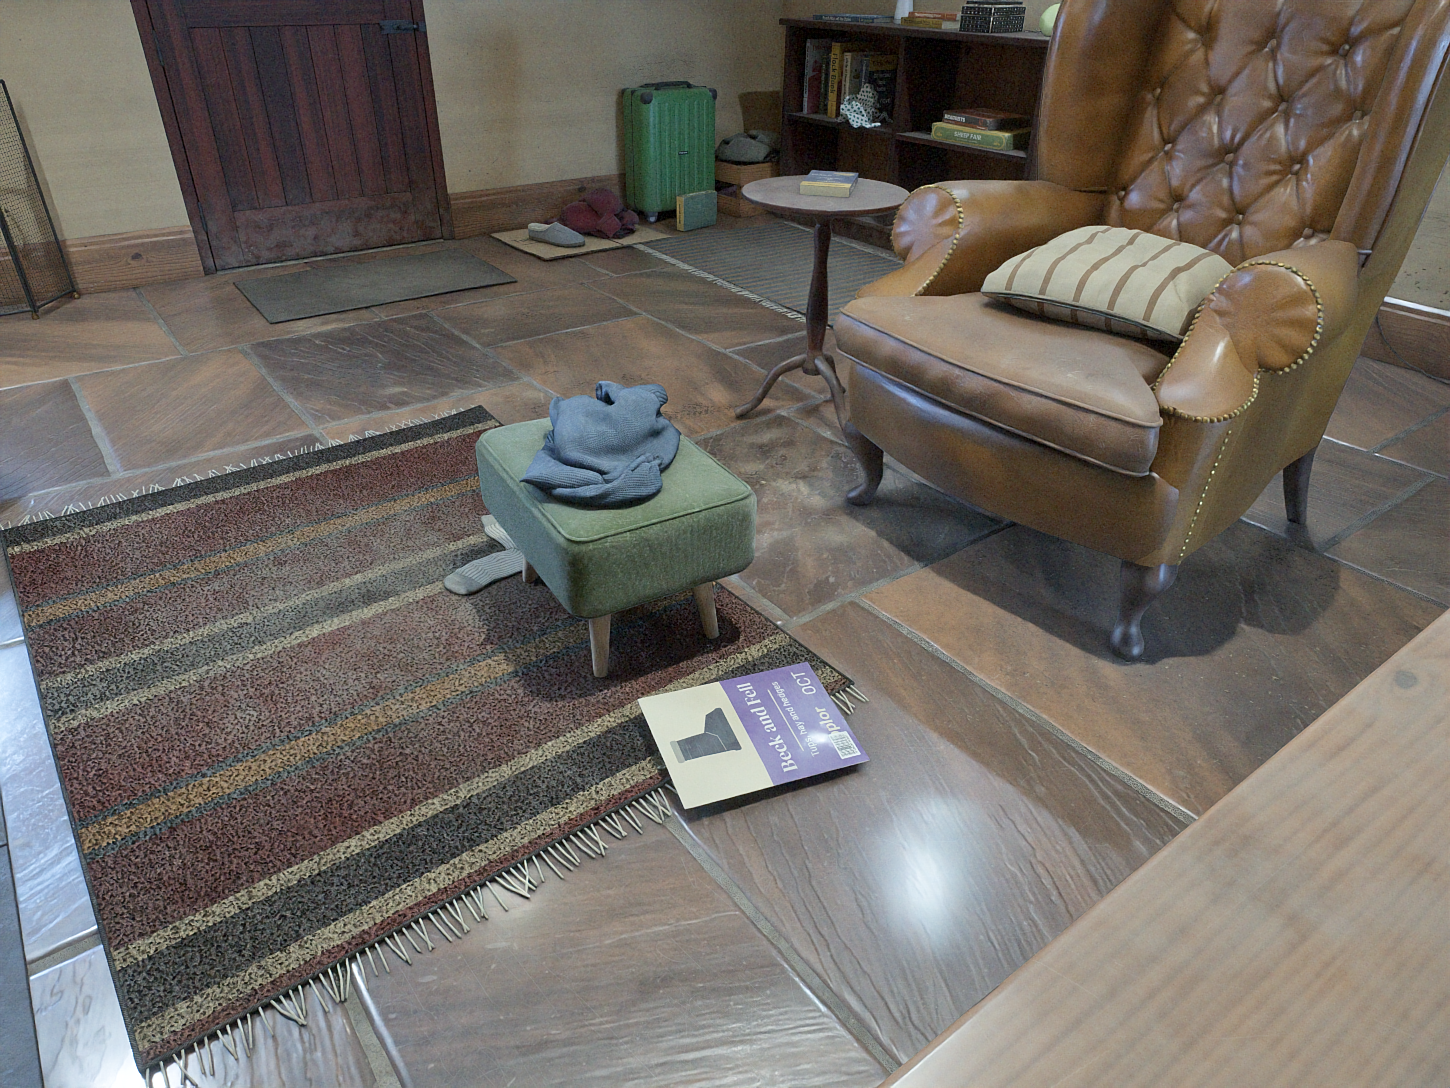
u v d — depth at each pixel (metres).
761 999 1.079
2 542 1.864
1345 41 1.618
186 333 2.931
